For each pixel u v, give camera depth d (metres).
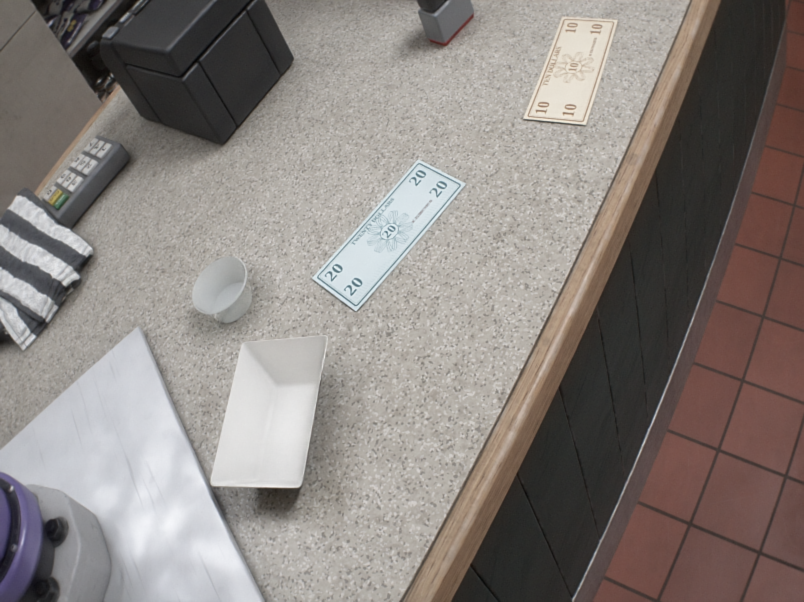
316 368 0.650
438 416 0.600
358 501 0.584
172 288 0.788
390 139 0.790
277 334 0.703
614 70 0.733
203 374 0.709
